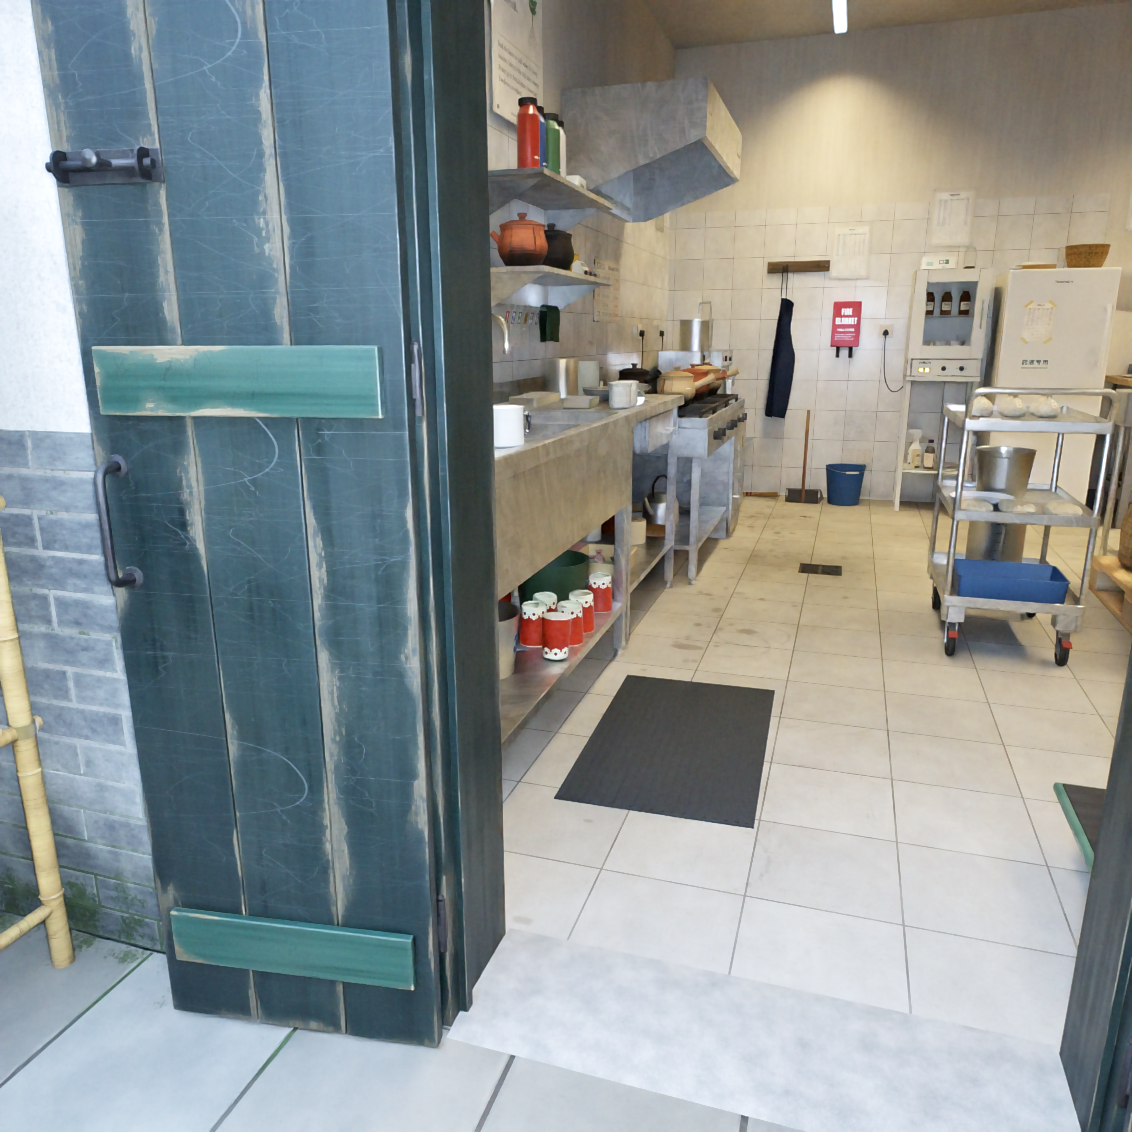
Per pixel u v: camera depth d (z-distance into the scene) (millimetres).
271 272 1100
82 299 1155
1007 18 5112
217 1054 1377
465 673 1368
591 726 2531
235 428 1163
